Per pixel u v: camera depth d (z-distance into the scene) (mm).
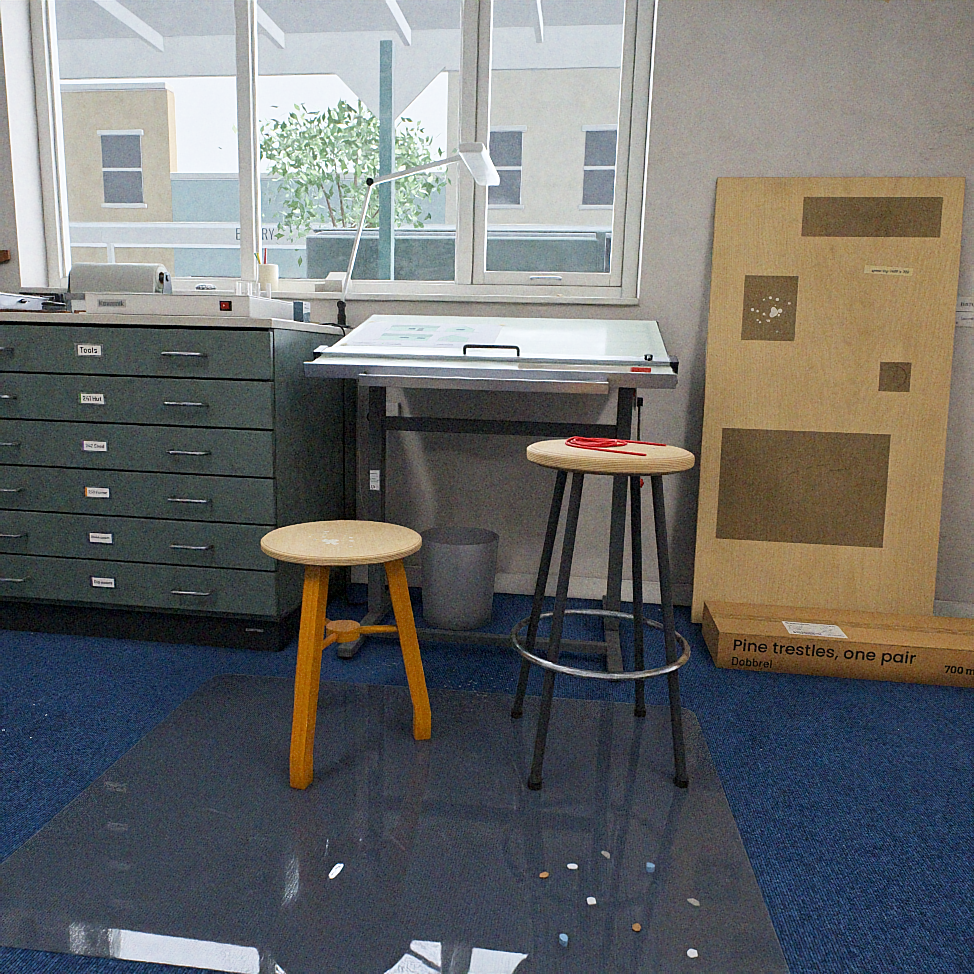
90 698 1767
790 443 2333
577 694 1862
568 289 2594
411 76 5074
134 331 1920
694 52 2294
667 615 1441
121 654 2025
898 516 2301
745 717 1766
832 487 2322
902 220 2263
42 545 2058
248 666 1971
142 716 1687
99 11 4950
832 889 1192
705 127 2324
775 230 2311
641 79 2454
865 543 2317
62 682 1846
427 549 2259
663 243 2397
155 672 1919
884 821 1376
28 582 2083
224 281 2753
